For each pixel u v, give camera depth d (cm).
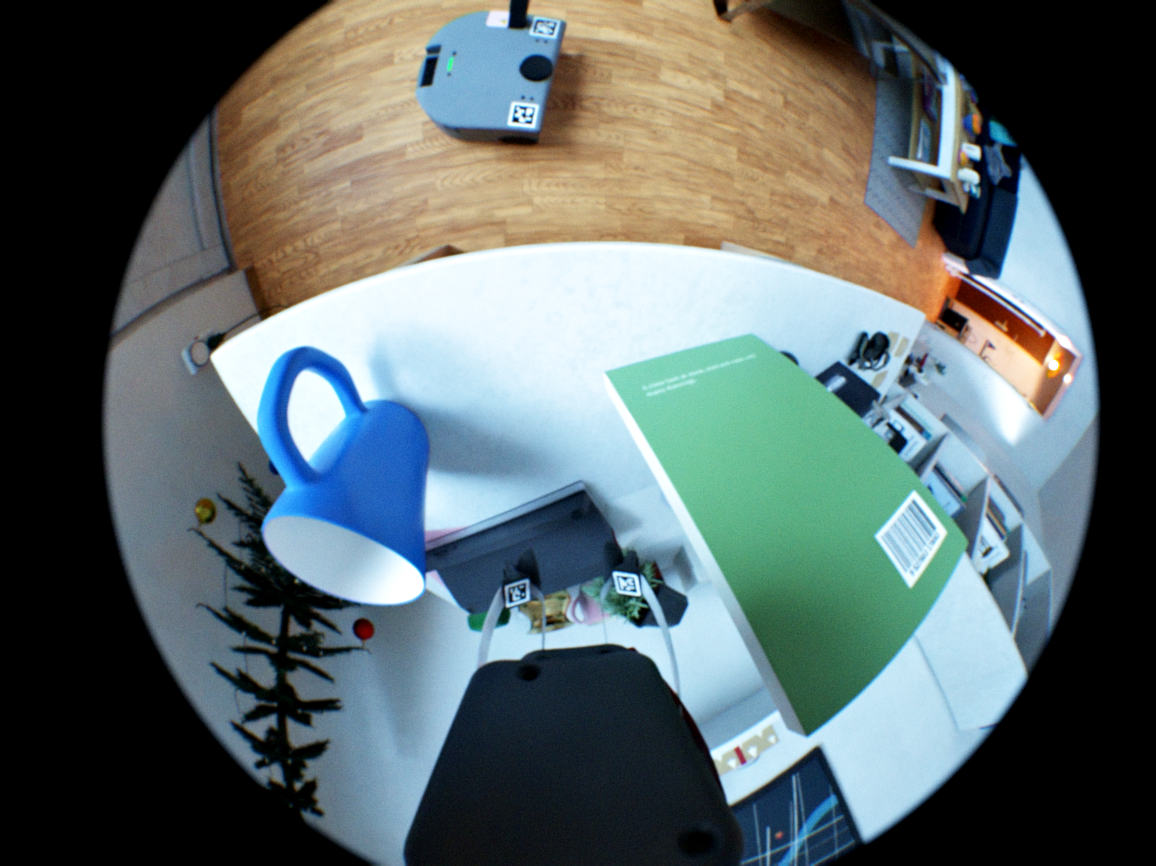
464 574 29.1
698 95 47.3
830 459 11.9
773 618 7.6
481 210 60.4
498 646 49.9
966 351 131.7
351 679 33.4
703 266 16.7
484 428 20.0
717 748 23.3
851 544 8.6
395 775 18.2
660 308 18.0
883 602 6.3
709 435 14.5
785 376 17.1
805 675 5.6
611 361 19.8
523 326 16.0
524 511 26.9
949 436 63.0
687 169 66.0
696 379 18.0
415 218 54.7
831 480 11.0
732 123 55.0
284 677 14.6
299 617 26.7
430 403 17.1
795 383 16.5
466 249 66.3
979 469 48.8
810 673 5.6
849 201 80.7
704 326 20.1
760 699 34.7
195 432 20.6
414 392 16.1
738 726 27.8
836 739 23.5
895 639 5.0
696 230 81.8
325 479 8.2
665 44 33.2
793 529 9.9
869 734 20.2
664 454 14.0
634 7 22.2
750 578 8.9
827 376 29.0
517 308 15.2
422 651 45.2
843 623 6.5
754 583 8.7
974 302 162.0
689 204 74.7
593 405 21.9
